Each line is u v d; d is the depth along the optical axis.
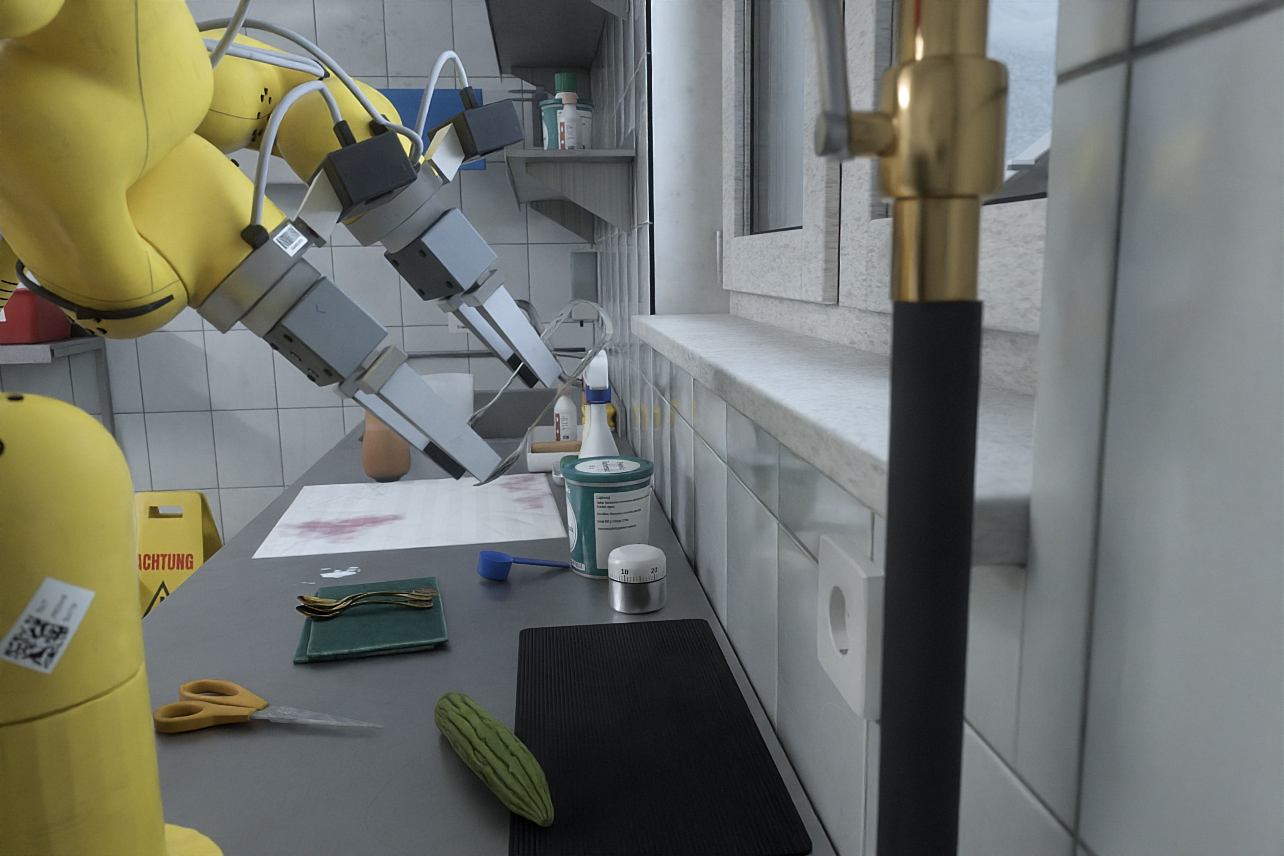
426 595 0.972
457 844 0.605
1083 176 0.304
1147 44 0.272
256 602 1.047
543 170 1.702
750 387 0.664
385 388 0.569
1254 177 0.232
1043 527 0.336
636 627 0.950
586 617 0.988
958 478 0.295
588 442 1.254
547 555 1.198
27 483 0.323
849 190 0.866
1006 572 0.364
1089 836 0.313
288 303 0.554
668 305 1.520
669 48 1.453
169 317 0.529
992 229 0.597
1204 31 0.249
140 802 0.368
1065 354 0.318
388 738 0.742
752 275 1.269
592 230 2.807
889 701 0.316
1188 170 0.255
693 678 0.832
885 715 0.319
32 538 0.322
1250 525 0.237
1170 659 0.269
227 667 0.878
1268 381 0.229
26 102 0.408
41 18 0.328
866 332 0.892
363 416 3.074
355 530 1.322
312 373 0.596
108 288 0.481
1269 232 0.227
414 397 0.580
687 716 0.763
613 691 0.809
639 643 0.910
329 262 2.980
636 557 0.989
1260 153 0.229
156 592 2.773
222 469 3.053
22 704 0.328
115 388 2.973
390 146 0.578
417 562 1.178
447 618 0.991
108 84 0.426
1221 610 0.248
